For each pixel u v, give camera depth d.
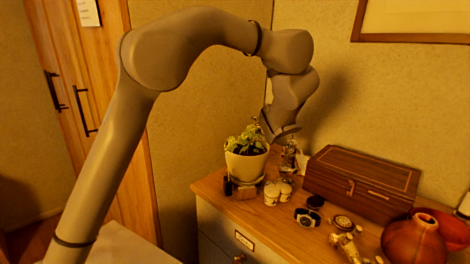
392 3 0.627
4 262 1.235
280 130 0.522
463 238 0.507
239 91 0.859
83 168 0.253
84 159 1.241
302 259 0.477
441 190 0.678
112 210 1.120
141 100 0.264
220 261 0.737
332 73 0.793
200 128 0.764
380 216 0.567
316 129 0.892
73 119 1.138
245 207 0.617
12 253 1.392
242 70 0.836
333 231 0.553
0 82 1.295
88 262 0.458
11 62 1.306
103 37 0.610
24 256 1.380
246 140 0.701
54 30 0.934
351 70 0.750
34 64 1.384
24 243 1.467
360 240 0.531
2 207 1.469
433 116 0.643
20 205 1.541
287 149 0.677
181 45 0.233
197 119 0.742
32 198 1.582
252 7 0.778
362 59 0.721
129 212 0.943
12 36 1.276
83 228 0.258
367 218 0.591
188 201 0.831
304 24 0.812
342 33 0.739
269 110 0.523
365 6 0.663
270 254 0.550
